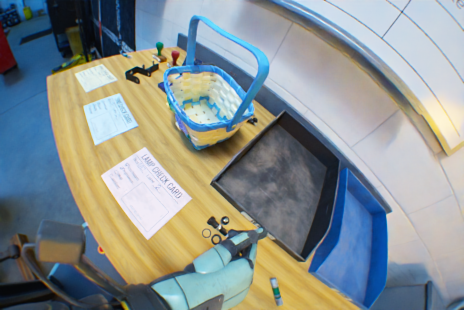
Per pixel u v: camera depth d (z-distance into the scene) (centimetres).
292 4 29.0
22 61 102.3
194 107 38.4
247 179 31.8
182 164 28.9
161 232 20.5
